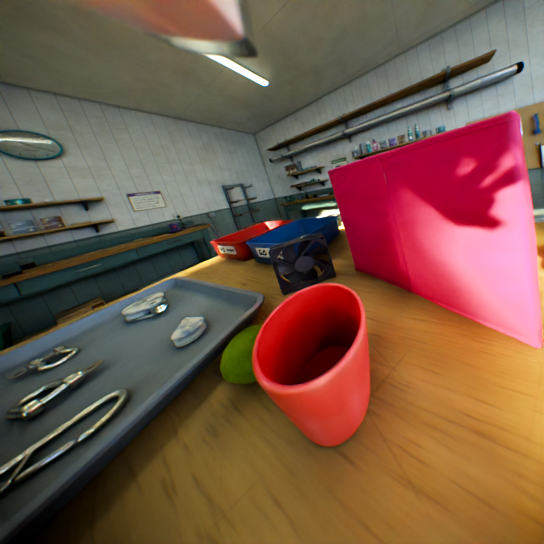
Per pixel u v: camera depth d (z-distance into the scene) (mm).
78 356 267
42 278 1211
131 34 1284
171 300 386
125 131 2035
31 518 105
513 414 124
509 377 145
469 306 201
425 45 1948
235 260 582
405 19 1617
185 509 111
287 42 1614
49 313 1460
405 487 104
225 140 3099
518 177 140
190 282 410
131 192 1991
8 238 1289
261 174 3668
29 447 154
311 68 2026
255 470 122
